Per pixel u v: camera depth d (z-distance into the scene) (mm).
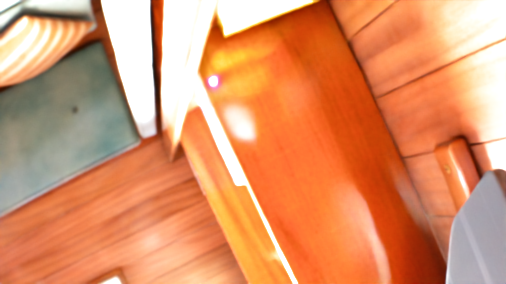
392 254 749
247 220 1370
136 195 1974
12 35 1327
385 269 746
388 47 653
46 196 1869
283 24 716
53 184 1800
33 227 1849
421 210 763
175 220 2014
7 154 1756
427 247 765
